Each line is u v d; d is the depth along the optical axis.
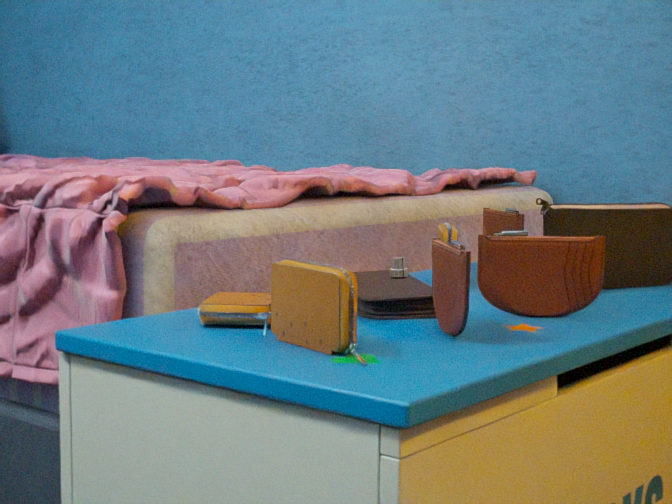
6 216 1.258
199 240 1.175
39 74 2.880
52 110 2.855
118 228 1.157
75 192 1.176
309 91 2.271
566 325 1.034
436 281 1.014
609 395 1.016
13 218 1.254
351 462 0.773
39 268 1.214
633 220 1.301
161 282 1.141
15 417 1.262
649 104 1.792
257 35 2.354
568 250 1.069
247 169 1.830
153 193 1.163
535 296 1.074
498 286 1.074
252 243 1.240
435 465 0.782
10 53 2.958
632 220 1.300
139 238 1.138
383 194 1.496
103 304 1.130
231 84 2.418
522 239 1.068
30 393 1.279
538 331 1.001
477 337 0.967
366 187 1.447
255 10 2.352
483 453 0.836
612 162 1.842
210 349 0.901
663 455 1.138
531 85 1.931
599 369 1.468
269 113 2.350
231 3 2.398
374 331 0.992
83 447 0.980
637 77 1.802
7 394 1.314
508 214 1.416
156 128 2.593
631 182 1.823
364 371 0.822
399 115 2.125
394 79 2.125
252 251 1.241
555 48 1.895
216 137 2.462
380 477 0.757
